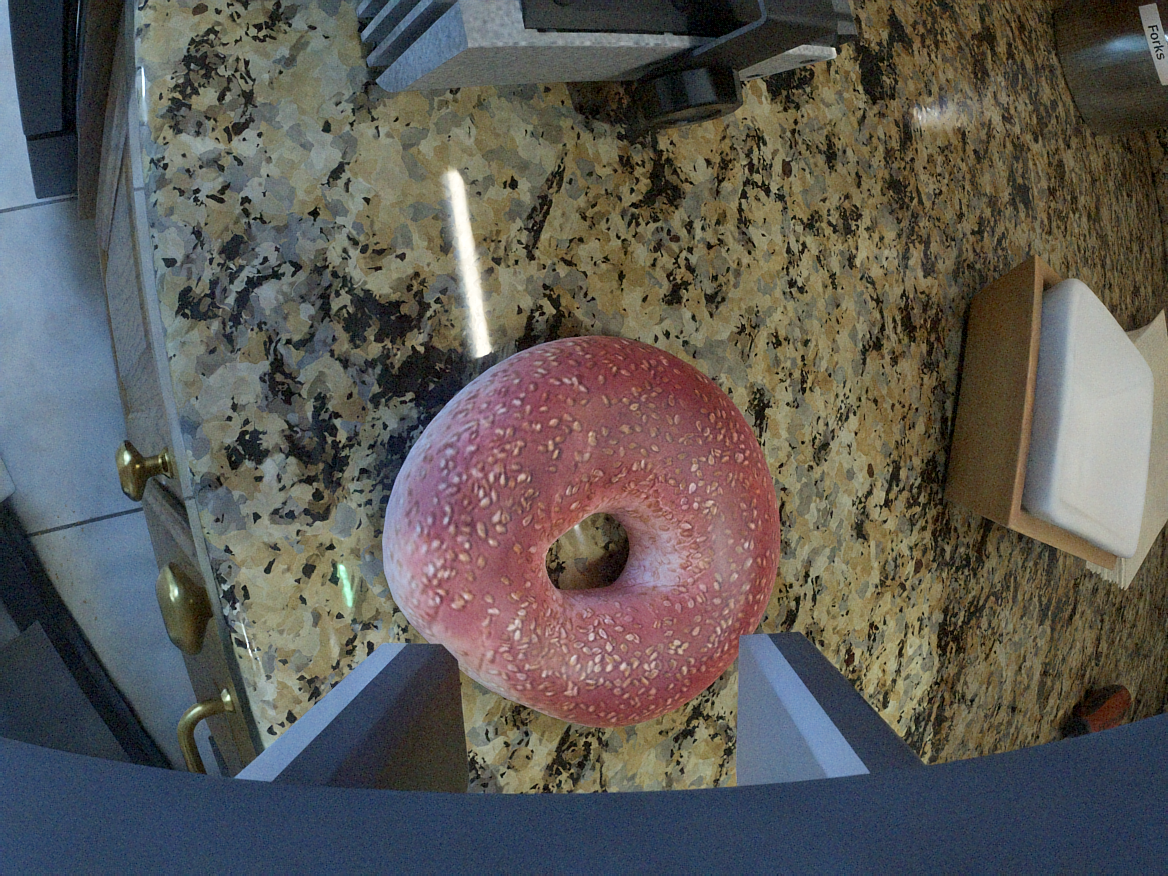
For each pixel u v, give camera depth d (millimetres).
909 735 272
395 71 147
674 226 204
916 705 273
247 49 142
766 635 90
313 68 150
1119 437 306
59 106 552
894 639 262
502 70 147
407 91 162
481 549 150
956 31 295
